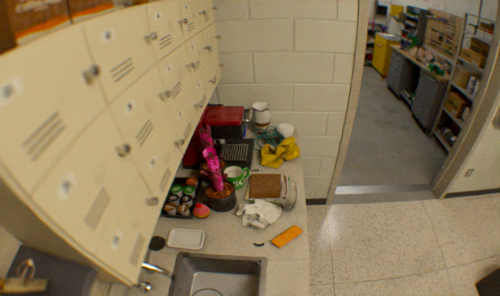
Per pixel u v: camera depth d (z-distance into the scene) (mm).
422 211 1980
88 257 334
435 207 1994
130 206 471
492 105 1295
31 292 287
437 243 1688
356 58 1223
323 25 1121
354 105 1434
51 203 262
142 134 529
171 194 1092
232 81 1389
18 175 210
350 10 1045
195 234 971
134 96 485
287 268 840
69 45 274
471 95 2003
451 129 2668
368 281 1530
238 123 1083
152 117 574
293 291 763
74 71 298
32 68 217
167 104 663
